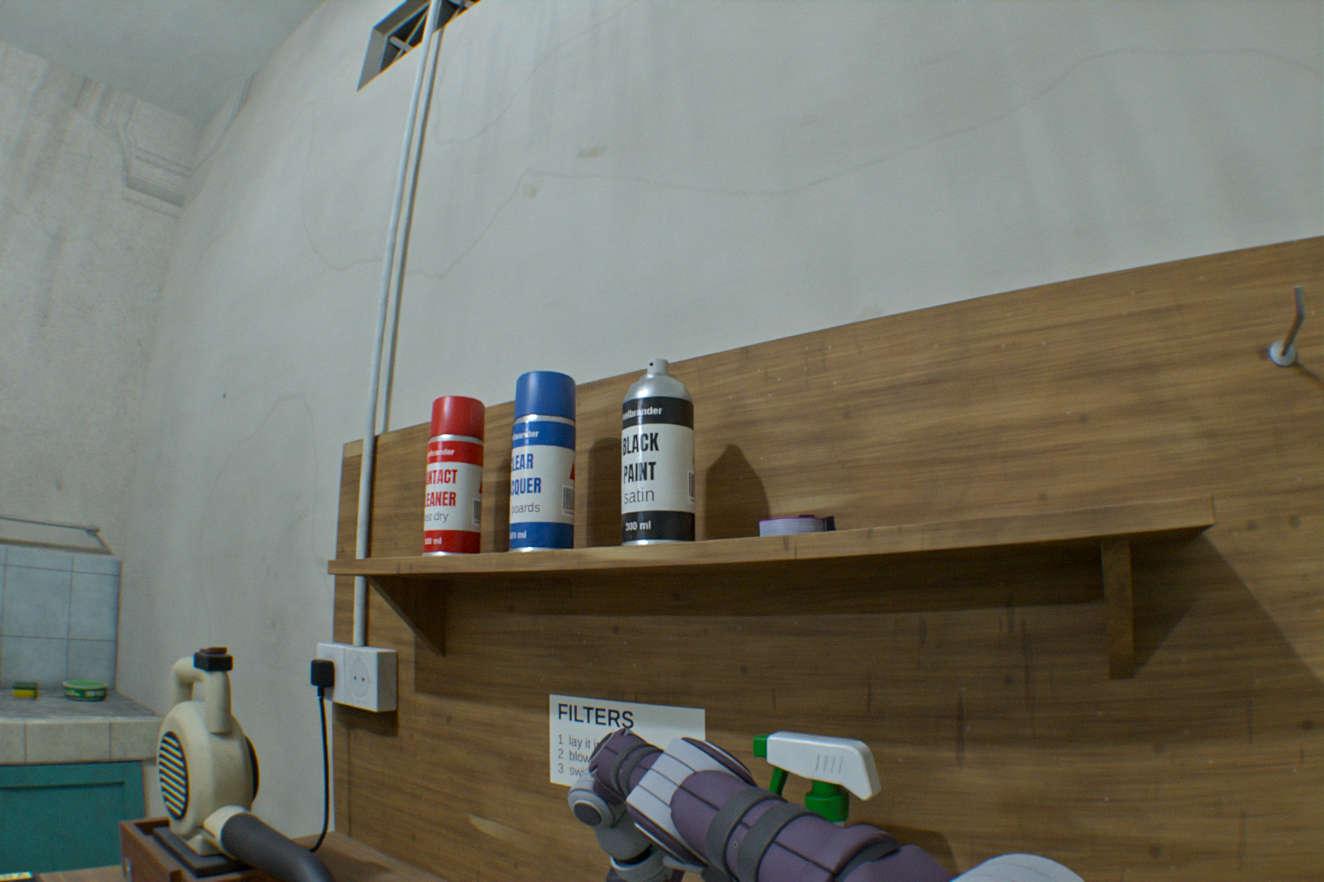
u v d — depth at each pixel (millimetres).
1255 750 417
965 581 572
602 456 817
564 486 723
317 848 900
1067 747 499
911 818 557
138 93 2009
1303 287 443
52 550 1744
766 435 703
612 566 602
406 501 1017
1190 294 497
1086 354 542
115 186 1978
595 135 951
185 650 1512
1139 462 506
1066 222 582
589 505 816
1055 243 586
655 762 368
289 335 1396
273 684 1221
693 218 825
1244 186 491
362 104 1422
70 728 1300
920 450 613
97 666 1801
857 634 617
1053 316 562
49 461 1765
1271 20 479
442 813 878
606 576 771
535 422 724
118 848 1328
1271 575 434
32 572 1677
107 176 1952
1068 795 490
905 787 566
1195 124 520
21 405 1702
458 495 795
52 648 1692
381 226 1246
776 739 535
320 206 1432
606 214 908
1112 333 531
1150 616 482
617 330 862
